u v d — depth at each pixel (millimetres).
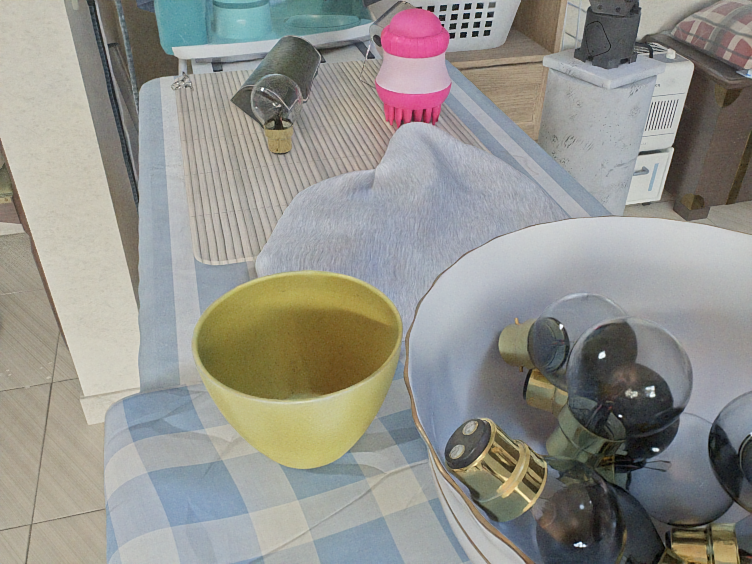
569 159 873
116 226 1325
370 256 476
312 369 393
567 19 2306
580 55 847
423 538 325
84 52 1232
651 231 359
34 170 1224
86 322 1427
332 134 681
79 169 1244
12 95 1145
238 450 367
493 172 588
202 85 786
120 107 1434
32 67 1129
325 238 486
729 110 2085
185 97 756
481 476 223
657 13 2380
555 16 1874
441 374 314
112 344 1474
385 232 488
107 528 338
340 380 389
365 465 359
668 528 308
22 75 1132
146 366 422
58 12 1094
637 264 363
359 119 711
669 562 259
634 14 803
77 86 1164
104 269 1369
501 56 1894
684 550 275
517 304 358
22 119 1171
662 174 2293
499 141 680
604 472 292
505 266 346
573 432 274
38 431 1554
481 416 342
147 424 378
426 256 491
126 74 1565
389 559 316
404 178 561
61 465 1478
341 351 387
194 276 494
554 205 546
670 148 2247
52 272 1344
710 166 2191
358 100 752
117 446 370
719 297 358
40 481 1445
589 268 364
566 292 368
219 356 357
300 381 393
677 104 2147
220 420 383
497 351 358
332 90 776
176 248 523
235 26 887
